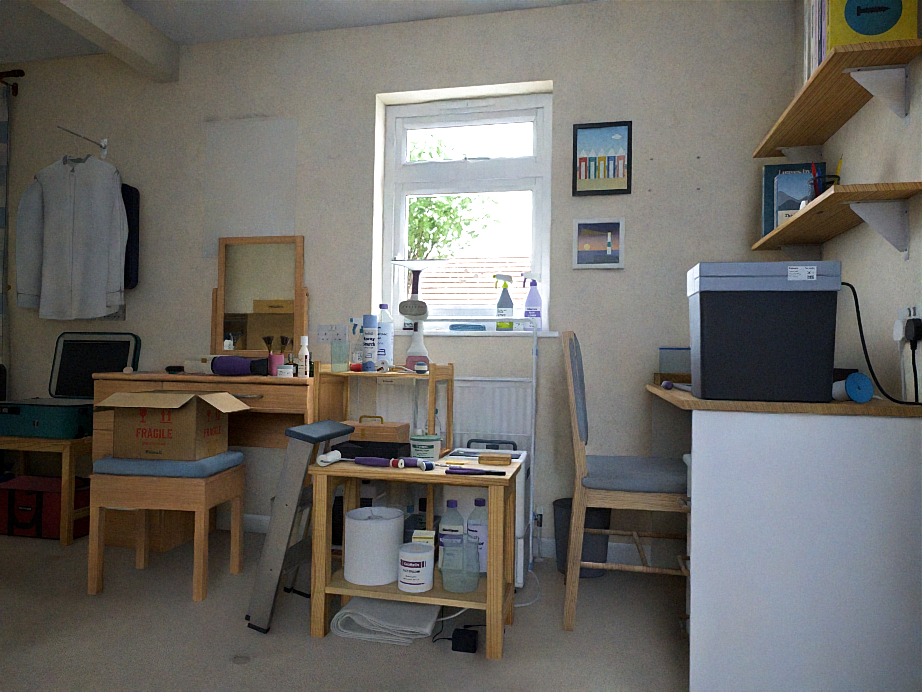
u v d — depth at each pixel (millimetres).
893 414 1348
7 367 3133
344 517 2051
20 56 3198
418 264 2833
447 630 1882
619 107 2592
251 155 2954
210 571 2358
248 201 2952
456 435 2621
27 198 2980
